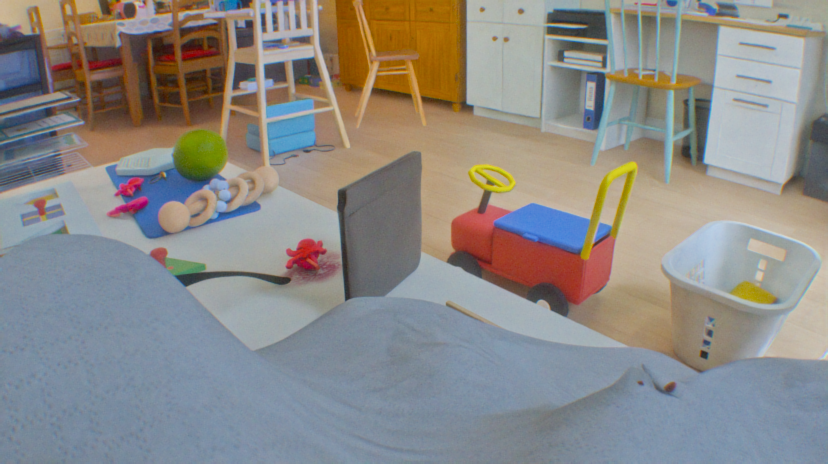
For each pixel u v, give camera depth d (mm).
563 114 3435
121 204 617
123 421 98
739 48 2245
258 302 415
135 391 104
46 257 136
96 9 4697
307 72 5252
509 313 393
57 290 123
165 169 711
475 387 204
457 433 171
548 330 373
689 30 2778
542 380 283
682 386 152
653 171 2645
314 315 398
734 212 2160
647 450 129
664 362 332
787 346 1325
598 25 2862
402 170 403
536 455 129
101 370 105
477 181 1566
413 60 3985
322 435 128
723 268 1494
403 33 3984
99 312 119
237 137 3433
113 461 92
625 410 139
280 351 268
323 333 283
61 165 2180
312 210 579
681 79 2461
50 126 1831
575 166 2723
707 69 2773
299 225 545
